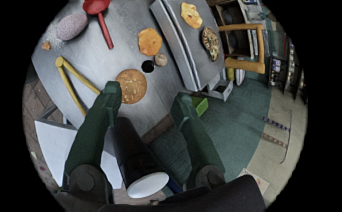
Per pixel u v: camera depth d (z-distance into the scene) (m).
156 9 0.166
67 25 0.069
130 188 0.093
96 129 0.050
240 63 0.546
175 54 0.256
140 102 0.277
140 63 0.239
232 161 0.786
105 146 0.253
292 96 0.664
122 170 0.119
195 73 0.255
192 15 0.173
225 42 1.486
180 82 0.333
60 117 0.651
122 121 0.233
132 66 0.230
